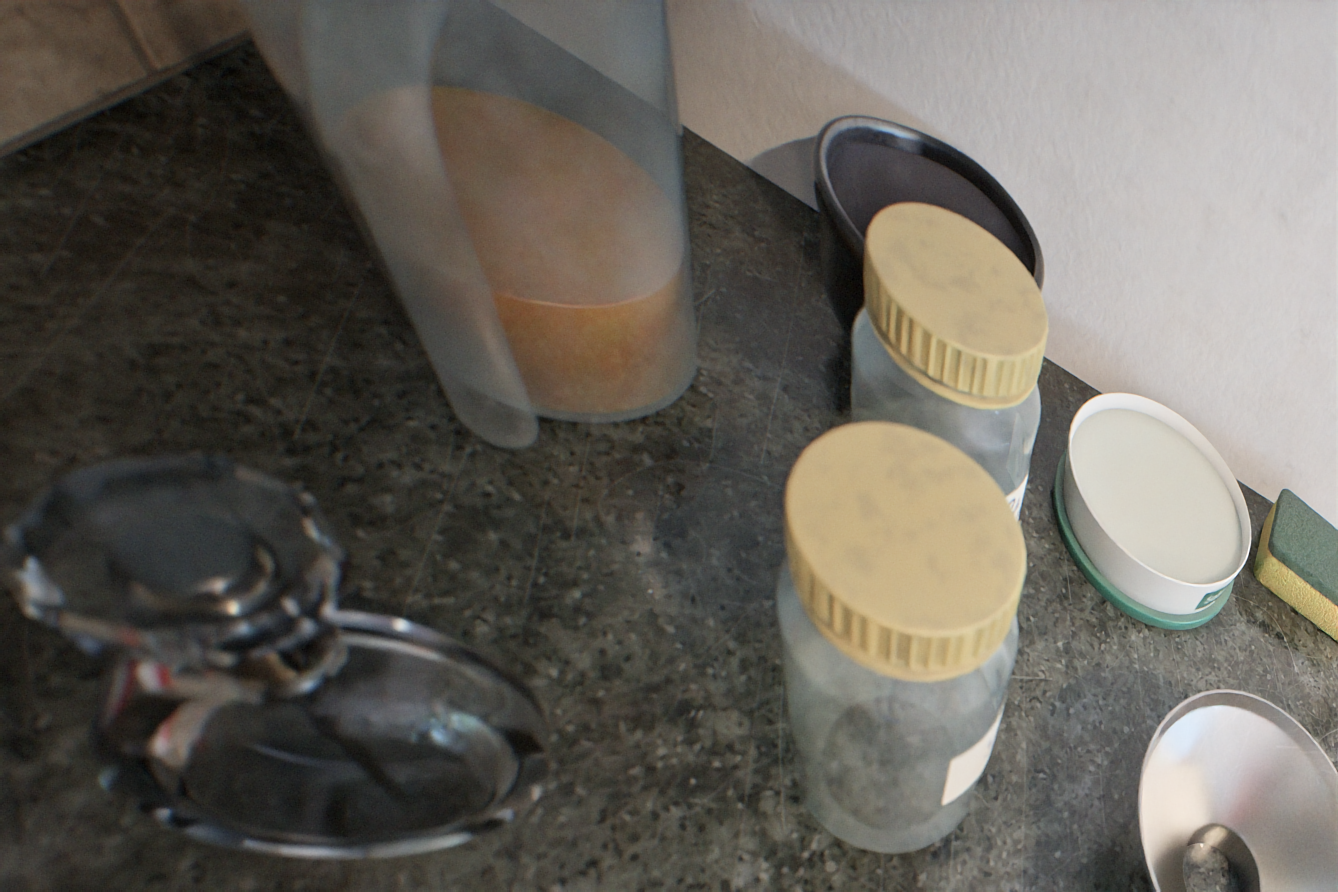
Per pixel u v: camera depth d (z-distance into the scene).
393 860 0.213
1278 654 0.482
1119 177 0.399
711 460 0.319
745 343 0.353
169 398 0.228
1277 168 0.393
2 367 0.211
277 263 0.259
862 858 0.285
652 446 0.307
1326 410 0.498
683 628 0.284
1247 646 0.468
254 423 0.237
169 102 0.261
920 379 0.262
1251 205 0.407
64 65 0.236
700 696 0.277
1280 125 0.379
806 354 0.371
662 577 0.287
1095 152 0.391
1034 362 0.282
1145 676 0.408
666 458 0.308
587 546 0.277
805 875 0.272
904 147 0.375
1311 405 0.495
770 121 0.386
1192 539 0.444
